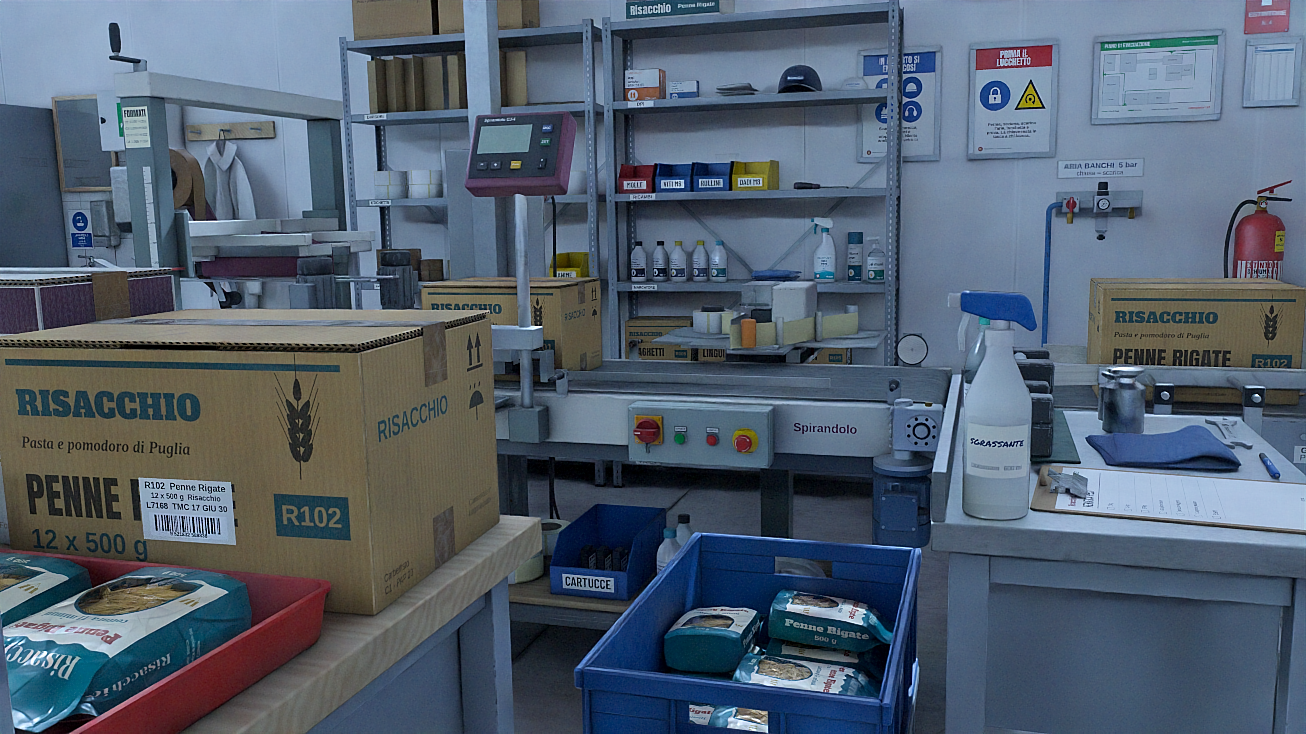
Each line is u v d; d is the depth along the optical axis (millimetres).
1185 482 1362
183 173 3149
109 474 1019
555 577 2751
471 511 1176
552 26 4502
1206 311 2294
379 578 979
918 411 2275
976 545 1214
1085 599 1424
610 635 1478
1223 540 1140
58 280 1168
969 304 1223
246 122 5362
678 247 4588
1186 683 1402
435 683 1194
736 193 4378
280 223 3160
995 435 1212
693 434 2429
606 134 4497
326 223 3376
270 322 1120
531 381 2563
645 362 3083
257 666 830
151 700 720
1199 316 2299
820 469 2456
